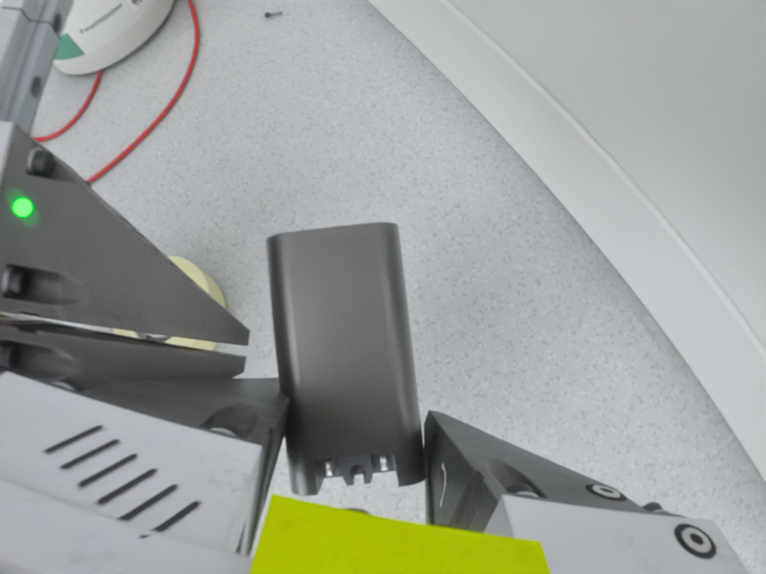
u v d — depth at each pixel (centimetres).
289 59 29.7
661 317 21.1
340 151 27.0
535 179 24.9
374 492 21.6
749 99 10.6
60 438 5.9
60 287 10.6
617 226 20.5
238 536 6.3
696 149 13.6
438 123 26.7
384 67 28.4
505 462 9.7
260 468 7.5
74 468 5.5
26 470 5.2
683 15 10.9
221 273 25.8
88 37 28.7
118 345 11.1
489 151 25.8
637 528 7.0
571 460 20.8
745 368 16.8
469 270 24.0
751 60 9.8
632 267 21.2
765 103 10.2
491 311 23.3
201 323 12.1
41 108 32.4
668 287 19.3
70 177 10.6
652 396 21.0
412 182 25.8
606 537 6.7
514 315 23.1
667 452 20.2
